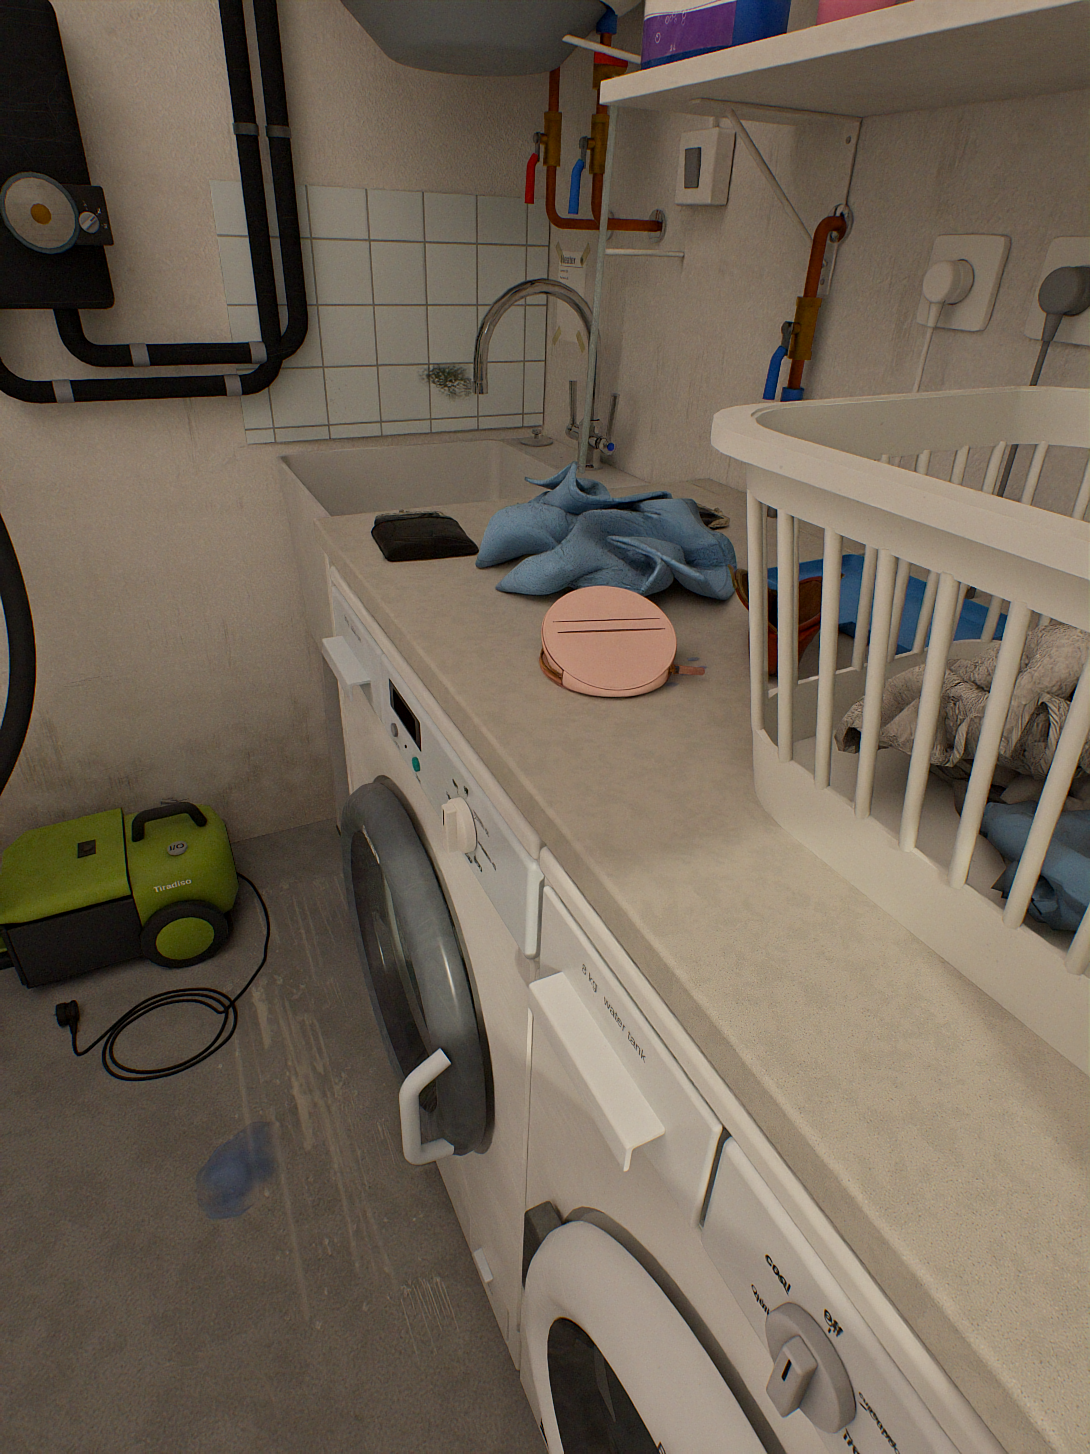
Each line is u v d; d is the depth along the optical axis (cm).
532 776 54.9
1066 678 43.0
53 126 110.1
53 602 147.0
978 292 81.1
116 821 157.3
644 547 80.0
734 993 39.6
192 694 166.4
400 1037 110.2
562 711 62.5
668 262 124.7
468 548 92.1
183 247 130.9
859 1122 34.0
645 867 47.3
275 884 175.6
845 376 99.1
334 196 135.9
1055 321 72.8
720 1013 38.5
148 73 119.3
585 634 66.6
